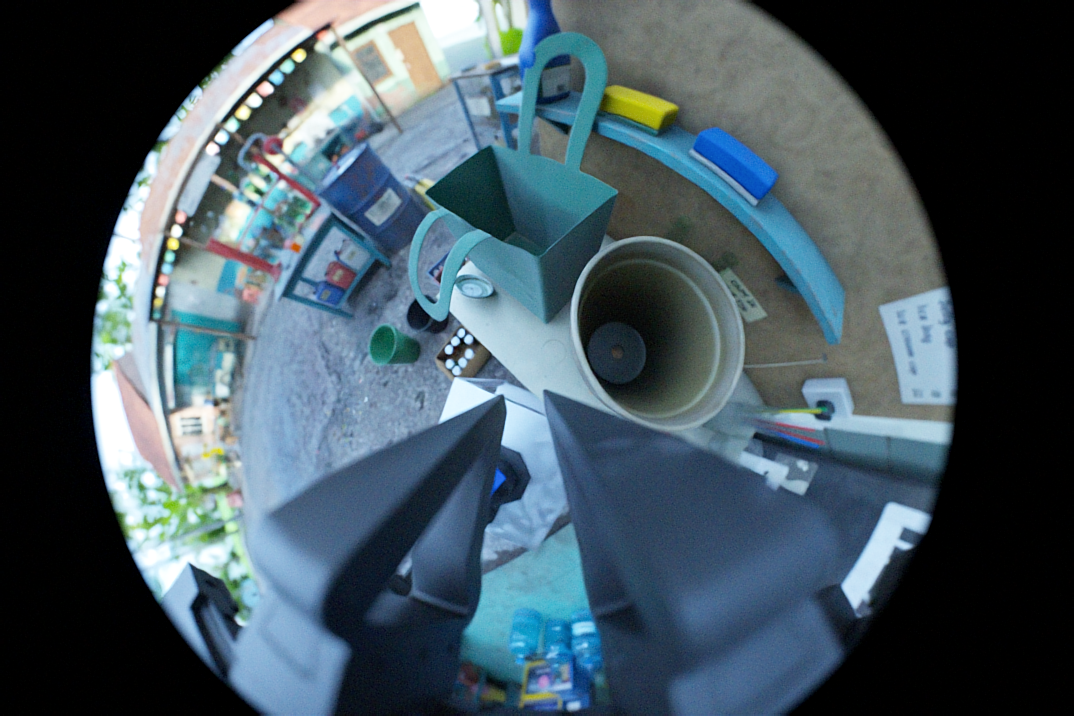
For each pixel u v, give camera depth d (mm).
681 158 104
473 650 1064
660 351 328
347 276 1263
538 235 398
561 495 502
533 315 421
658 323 315
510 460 522
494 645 1046
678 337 280
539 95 120
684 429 168
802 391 187
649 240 190
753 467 381
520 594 1093
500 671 969
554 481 509
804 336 146
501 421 73
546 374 408
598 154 228
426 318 1328
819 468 165
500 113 739
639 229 321
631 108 92
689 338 257
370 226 1098
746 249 168
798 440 156
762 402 314
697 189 164
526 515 511
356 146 615
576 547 1080
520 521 512
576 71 99
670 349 301
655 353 342
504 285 395
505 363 423
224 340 1766
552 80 99
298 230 770
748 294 215
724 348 192
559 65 80
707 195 159
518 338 422
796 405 212
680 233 253
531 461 523
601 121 120
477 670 938
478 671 927
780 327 186
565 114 130
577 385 397
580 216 252
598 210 180
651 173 198
